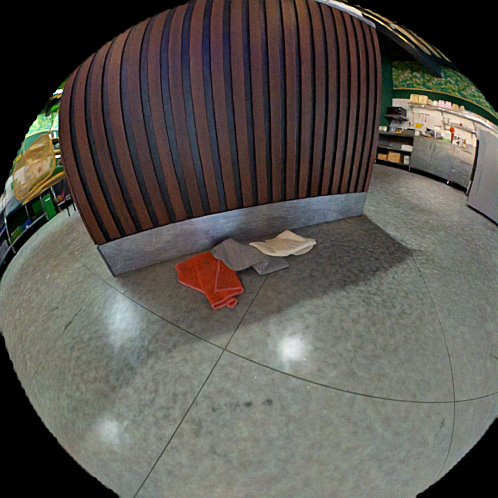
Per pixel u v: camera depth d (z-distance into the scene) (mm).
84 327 268
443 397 149
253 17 155
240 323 296
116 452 103
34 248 750
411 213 748
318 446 144
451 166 2106
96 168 261
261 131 369
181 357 243
